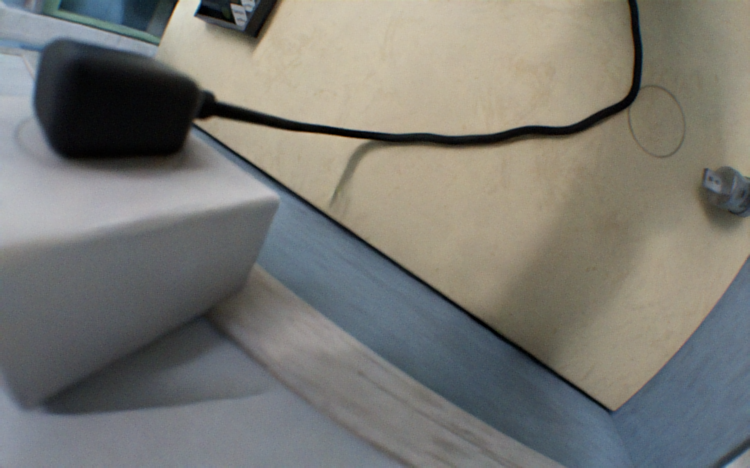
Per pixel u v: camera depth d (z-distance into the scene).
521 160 0.165
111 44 0.798
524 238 0.175
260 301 0.102
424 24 0.162
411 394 0.099
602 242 0.156
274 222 0.174
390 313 0.155
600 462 0.113
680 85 0.110
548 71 0.145
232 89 0.222
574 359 0.177
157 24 1.244
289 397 0.080
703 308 0.130
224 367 0.077
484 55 0.156
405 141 0.182
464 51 0.159
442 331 0.166
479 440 0.092
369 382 0.095
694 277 0.131
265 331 0.091
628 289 0.154
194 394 0.064
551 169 0.159
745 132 0.093
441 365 0.135
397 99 0.181
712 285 0.125
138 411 0.051
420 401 0.098
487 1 0.144
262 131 0.220
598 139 0.144
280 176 0.224
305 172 0.216
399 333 0.142
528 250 0.175
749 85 0.083
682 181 0.125
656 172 0.132
